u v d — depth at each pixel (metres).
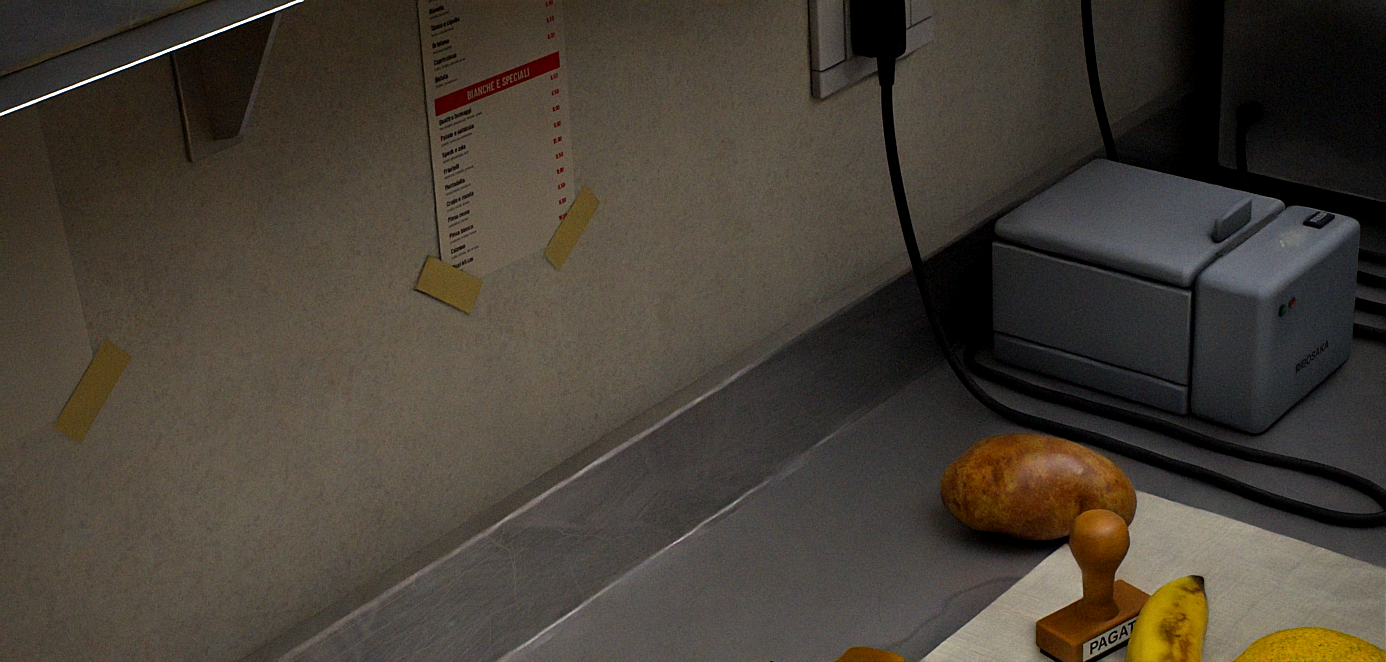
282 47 1.072
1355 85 1.614
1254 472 1.367
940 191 1.538
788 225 1.415
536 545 1.243
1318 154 1.654
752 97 1.355
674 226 1.329
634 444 1.287
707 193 1.345
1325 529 1.307
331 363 1.147
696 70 1.309
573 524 1.263
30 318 0.999
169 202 1.044
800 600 1.277
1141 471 1.376
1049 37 1.595
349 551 1.190
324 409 1.151
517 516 1.225
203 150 1.046
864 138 1.454
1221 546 1.297
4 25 0.554
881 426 1.445
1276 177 1.684
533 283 1.248
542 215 1.237
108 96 1.004
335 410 1.157
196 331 1.075
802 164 1.410
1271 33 1.641
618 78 1.260
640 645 1.249
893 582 1.287
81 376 1.028
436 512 1.234
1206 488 1.354
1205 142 1.730
